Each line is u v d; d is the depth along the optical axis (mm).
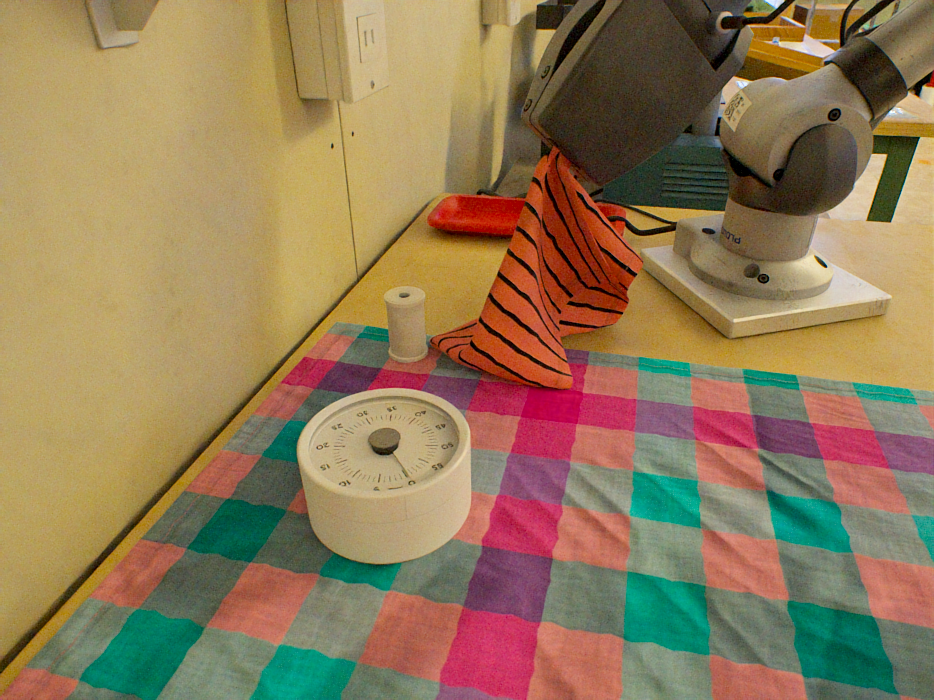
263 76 399
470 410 389
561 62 381
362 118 549
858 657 250
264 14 393
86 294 286
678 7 357
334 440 311
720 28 358
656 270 539
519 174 1085
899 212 2811
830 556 292
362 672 248
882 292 483
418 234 639
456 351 415
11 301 251
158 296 331
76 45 267
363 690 241
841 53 438
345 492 272
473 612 270
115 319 305
